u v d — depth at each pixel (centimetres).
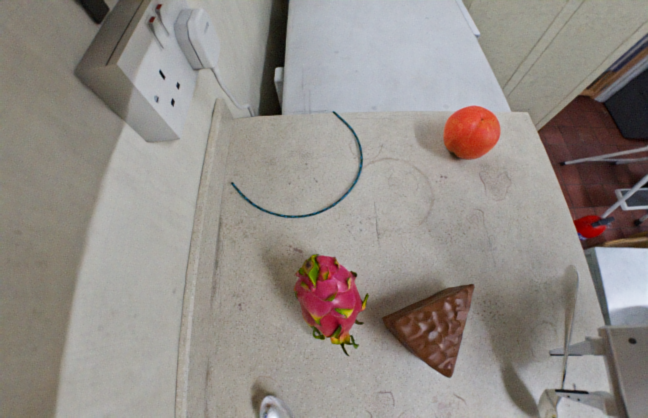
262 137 41.4
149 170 22.9
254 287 32.5
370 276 32.9
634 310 47.0
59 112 13.6
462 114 33.9
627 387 18.0
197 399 25.7
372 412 27.0
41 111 12.4
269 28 80.8
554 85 101.6
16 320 10.6
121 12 16.8
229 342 30.0
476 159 39.3
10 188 10.8
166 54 19.8
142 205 21.9
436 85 52.1
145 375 20.0
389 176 38.3
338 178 38.3
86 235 15.7
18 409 10.0
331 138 41.0
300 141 40.9
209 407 27.2
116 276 18.3
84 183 15.7
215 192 35.0
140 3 17.2
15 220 11.0
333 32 59.2
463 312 24.8
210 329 30.6
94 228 16.5
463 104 50.0
